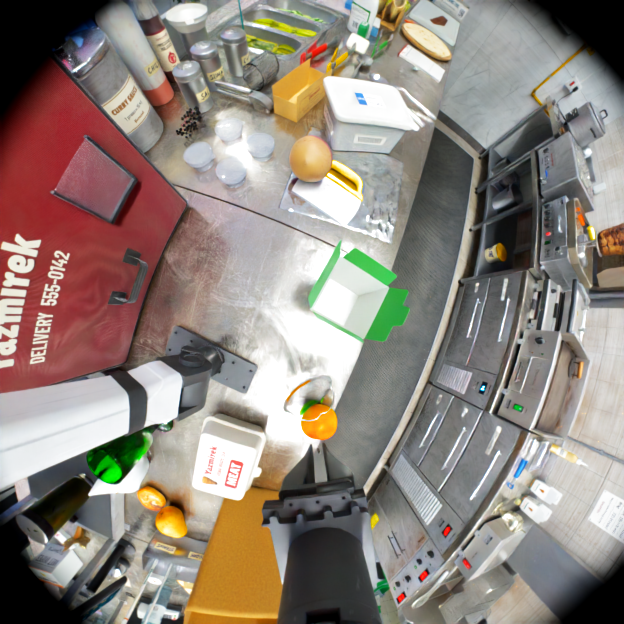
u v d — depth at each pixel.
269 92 0.300
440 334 1.467
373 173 0.359
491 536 0.492
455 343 1.266
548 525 0.499
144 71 0.169
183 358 0.194
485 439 0.759
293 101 0.312
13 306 0.080
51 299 0.116
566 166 0.614
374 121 0.256
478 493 0.639
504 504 0.596
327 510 0.090
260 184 0.316
